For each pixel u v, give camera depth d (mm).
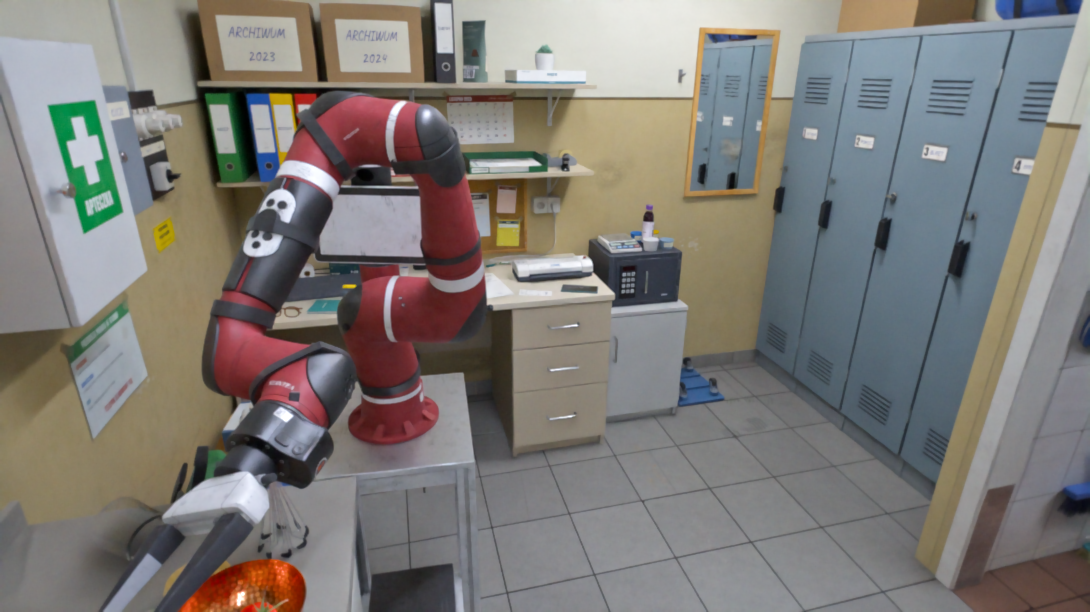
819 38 2782
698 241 3158
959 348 2185
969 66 2060
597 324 2479
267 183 2249
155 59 1770
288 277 825
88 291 996
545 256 2916
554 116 2725
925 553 2071
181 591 512
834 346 2823
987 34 1990
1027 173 1899
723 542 2169
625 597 1936
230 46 2067
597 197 2920
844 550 2140
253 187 2501
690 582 1998
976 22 2044
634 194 2966
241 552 935
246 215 2532
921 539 2083
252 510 576
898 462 2529
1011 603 1935
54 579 882
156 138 1691
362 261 1227
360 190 1173
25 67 874
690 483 2477
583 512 2306
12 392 1014
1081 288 1616
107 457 1306
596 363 2546
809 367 3012
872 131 2496
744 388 3230
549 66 2472
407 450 1279
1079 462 1972
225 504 574
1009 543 2035
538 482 2470
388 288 1152
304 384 708
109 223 1088
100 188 1065
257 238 807
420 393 1365
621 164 2892
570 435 2645
